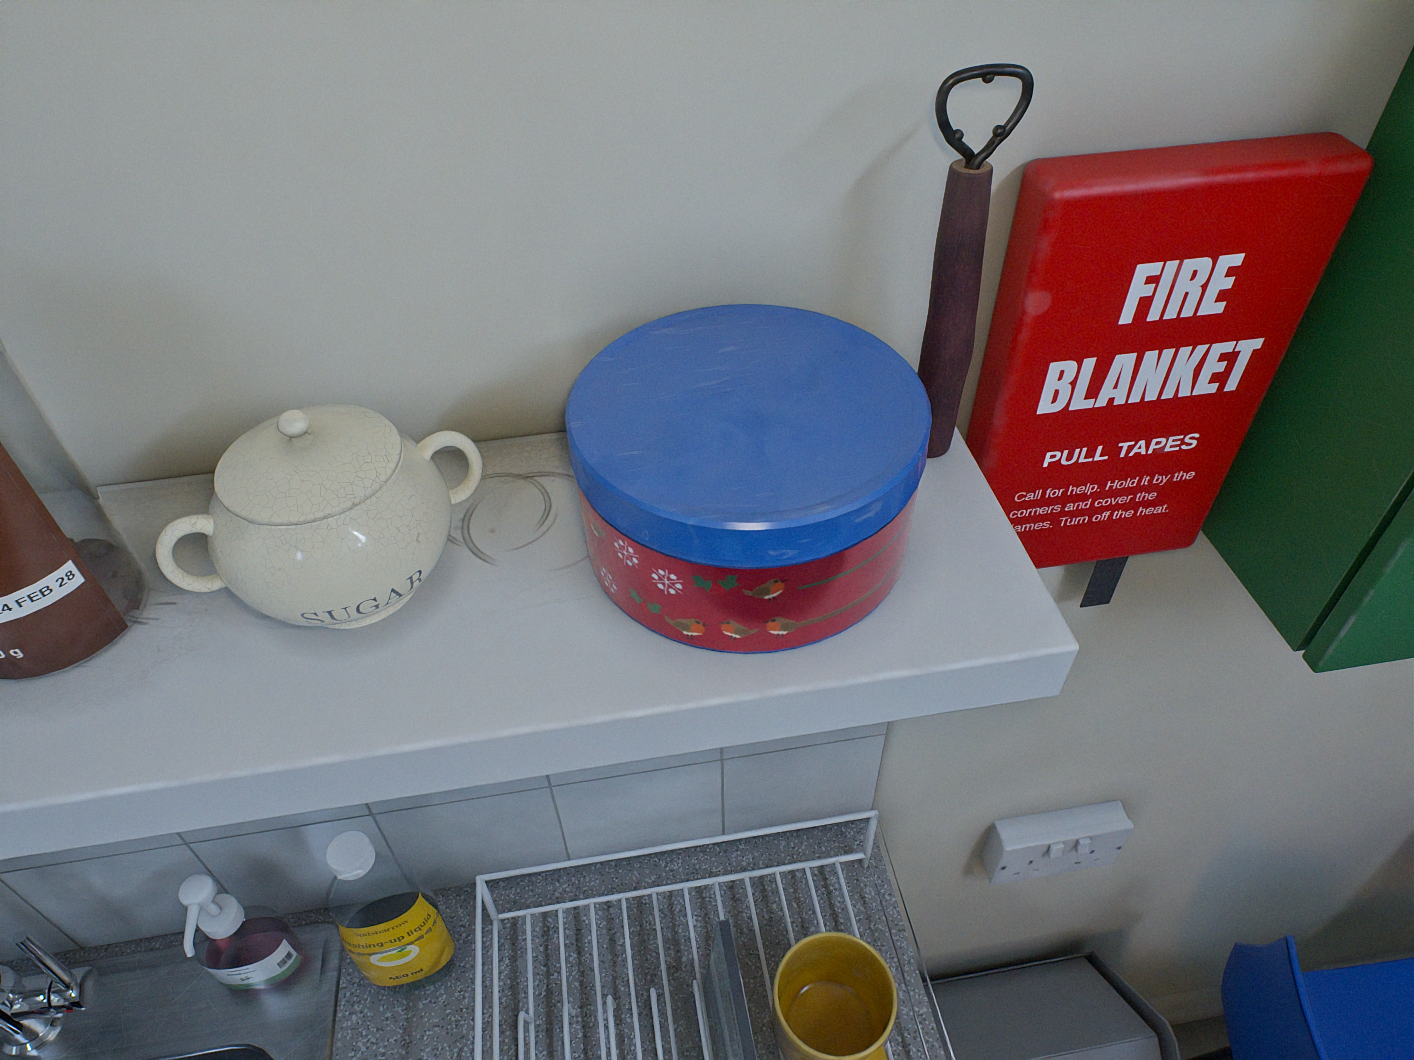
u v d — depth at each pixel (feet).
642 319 1.736
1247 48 1.572
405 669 1.464
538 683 1.441
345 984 2.809
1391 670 3.108
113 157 1.399
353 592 1.373
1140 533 2.193
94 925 2.815
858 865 3.041
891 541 1.435
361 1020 2.737
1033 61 1.528
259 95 1.375
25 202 1.422
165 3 1.278
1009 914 4.017
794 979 2.654
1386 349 1.750
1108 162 1.607
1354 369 1.829
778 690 1.426
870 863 3.045
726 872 3.032
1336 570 1.942
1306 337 1.940
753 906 2.874
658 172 1.551
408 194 1.508
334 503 1.331
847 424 1.424
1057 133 1.620
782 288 1.740
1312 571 2.009
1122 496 2.094
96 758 1.361
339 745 1.370
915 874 3.585
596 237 1.611
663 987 2.787
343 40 1.344
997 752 3.050
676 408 1.459
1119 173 1.577
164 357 1.631
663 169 1.549
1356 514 1.871
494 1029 2.637
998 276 1.800
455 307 1.657
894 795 3.133
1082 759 3.177
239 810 1.401
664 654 1.476
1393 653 2.043
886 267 1.746
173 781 1.335
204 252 1.518
